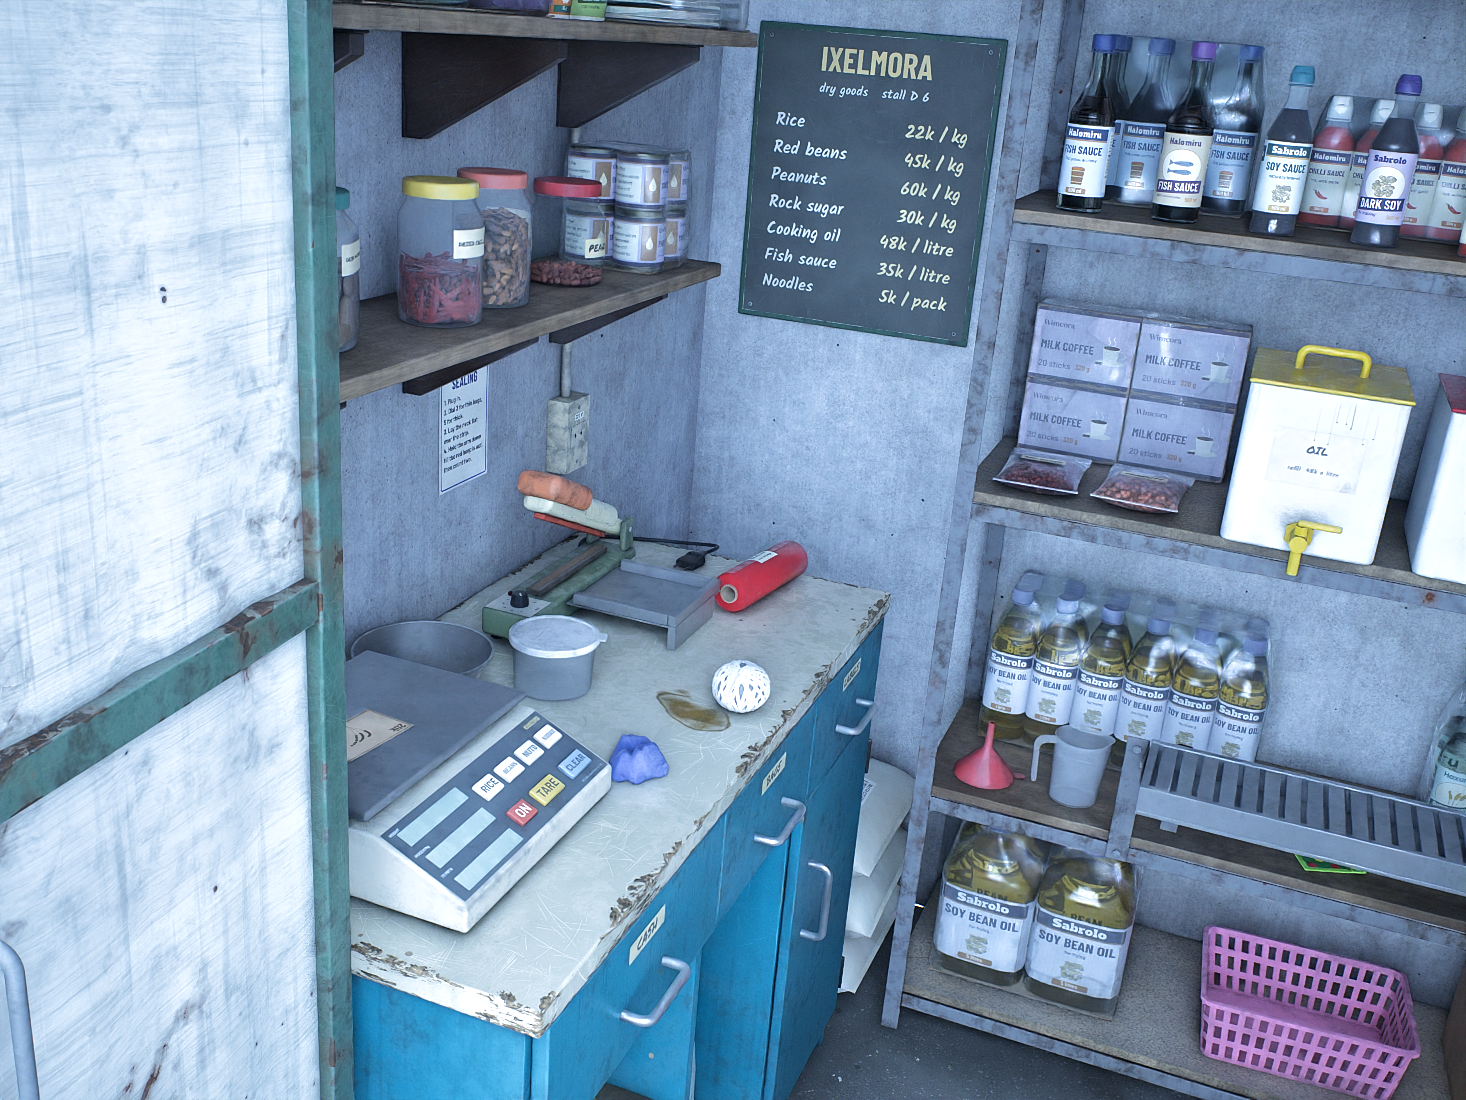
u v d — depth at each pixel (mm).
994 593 2609
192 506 883
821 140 2503
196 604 905
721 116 2570
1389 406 1916
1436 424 2033
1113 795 2381
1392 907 2133
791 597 2146
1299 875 2187
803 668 1910
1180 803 2027
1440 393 2061
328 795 1084
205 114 834
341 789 1102
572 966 1275
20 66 694
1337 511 1981
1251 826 1998
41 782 778
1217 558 2073
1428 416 2277
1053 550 2577
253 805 1016
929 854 2863
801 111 2501
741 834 1686
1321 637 2443
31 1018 825
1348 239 1995
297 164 921
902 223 2492
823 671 1906
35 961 818
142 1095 942
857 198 2509
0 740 763
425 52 1641
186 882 950
